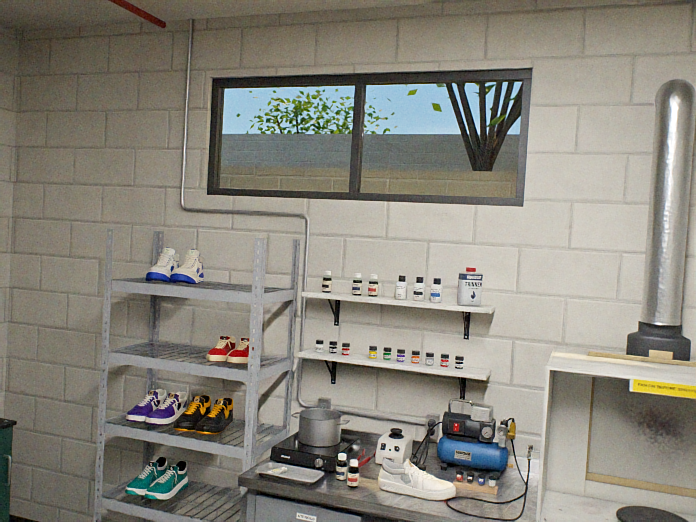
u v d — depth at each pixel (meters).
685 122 2.565
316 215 3.269
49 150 3.823
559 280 2.888
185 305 3.528
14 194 3.915
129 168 3.638
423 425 3.099
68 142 3.777
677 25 2.721
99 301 3.717
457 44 3.025
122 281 3.173
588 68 2.838
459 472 2.692
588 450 2.638
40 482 3.874
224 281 3.447
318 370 3.275
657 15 2.746
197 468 3.515
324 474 2.748
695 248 2.708
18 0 3.356
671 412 2.538
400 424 3.137
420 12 3.081
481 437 2.833
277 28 3.328
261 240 2.918
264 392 3.376
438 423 2.942
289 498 2.653
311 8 3.223
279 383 3.347
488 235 2.988
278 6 3.222
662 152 2.601
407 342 3.121
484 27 2.984
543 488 2.494
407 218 3.114
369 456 3.008
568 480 2.654
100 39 3.694
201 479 3.507
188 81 3.487
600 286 2.832
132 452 3.653
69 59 3.768
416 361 3.015
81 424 3.769
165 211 3.563
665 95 2.604
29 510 3.904
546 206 2.903
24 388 3.906
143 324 3.619
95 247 3.722
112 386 3.693
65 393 3.805
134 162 3.627
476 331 3.011
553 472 2.673
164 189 3.564
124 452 3.671
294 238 3.310
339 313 3.231
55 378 3.828
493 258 2.982
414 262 3.105
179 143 3.529
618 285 2.808
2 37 3.780
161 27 3.309
